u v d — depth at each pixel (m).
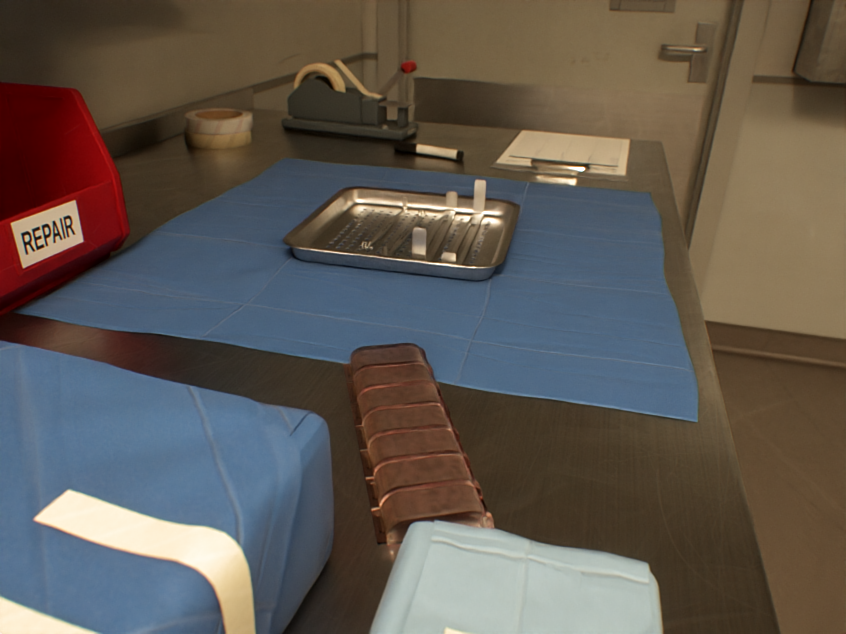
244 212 0.897
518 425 0.493
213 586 0.251
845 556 1.577
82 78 1.092
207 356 0.567
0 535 0.262
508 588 0.298
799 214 2.179
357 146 1.249
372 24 2.254
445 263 0.704
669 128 2.222
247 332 0.604
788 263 2.253
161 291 0.674
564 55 2.207
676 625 0.345
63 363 0.368
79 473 0.297
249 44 1.576
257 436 0.316
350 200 0.936
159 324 0.611
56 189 0.730
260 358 0.566
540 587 0.300
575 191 1.029
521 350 0.590
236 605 0.263
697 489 0.437
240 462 0.303
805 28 1.951
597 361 0.577
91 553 0.256
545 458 0.460
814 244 2.207
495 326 0.628
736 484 0.443
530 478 0.441
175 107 1.337
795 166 2.121
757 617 0.351
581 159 1.190
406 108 1.300
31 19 0.984
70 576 0.246
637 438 0.483
